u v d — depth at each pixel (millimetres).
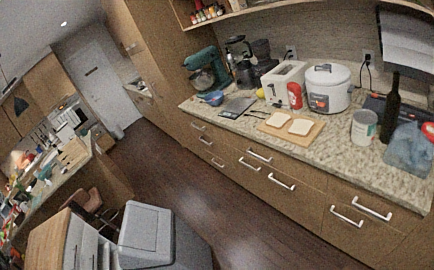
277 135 875
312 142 782
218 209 1774
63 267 728
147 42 1306
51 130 3202
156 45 1349
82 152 1591
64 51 2912
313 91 841
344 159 652
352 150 664
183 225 1196
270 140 893
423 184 410
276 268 1178
